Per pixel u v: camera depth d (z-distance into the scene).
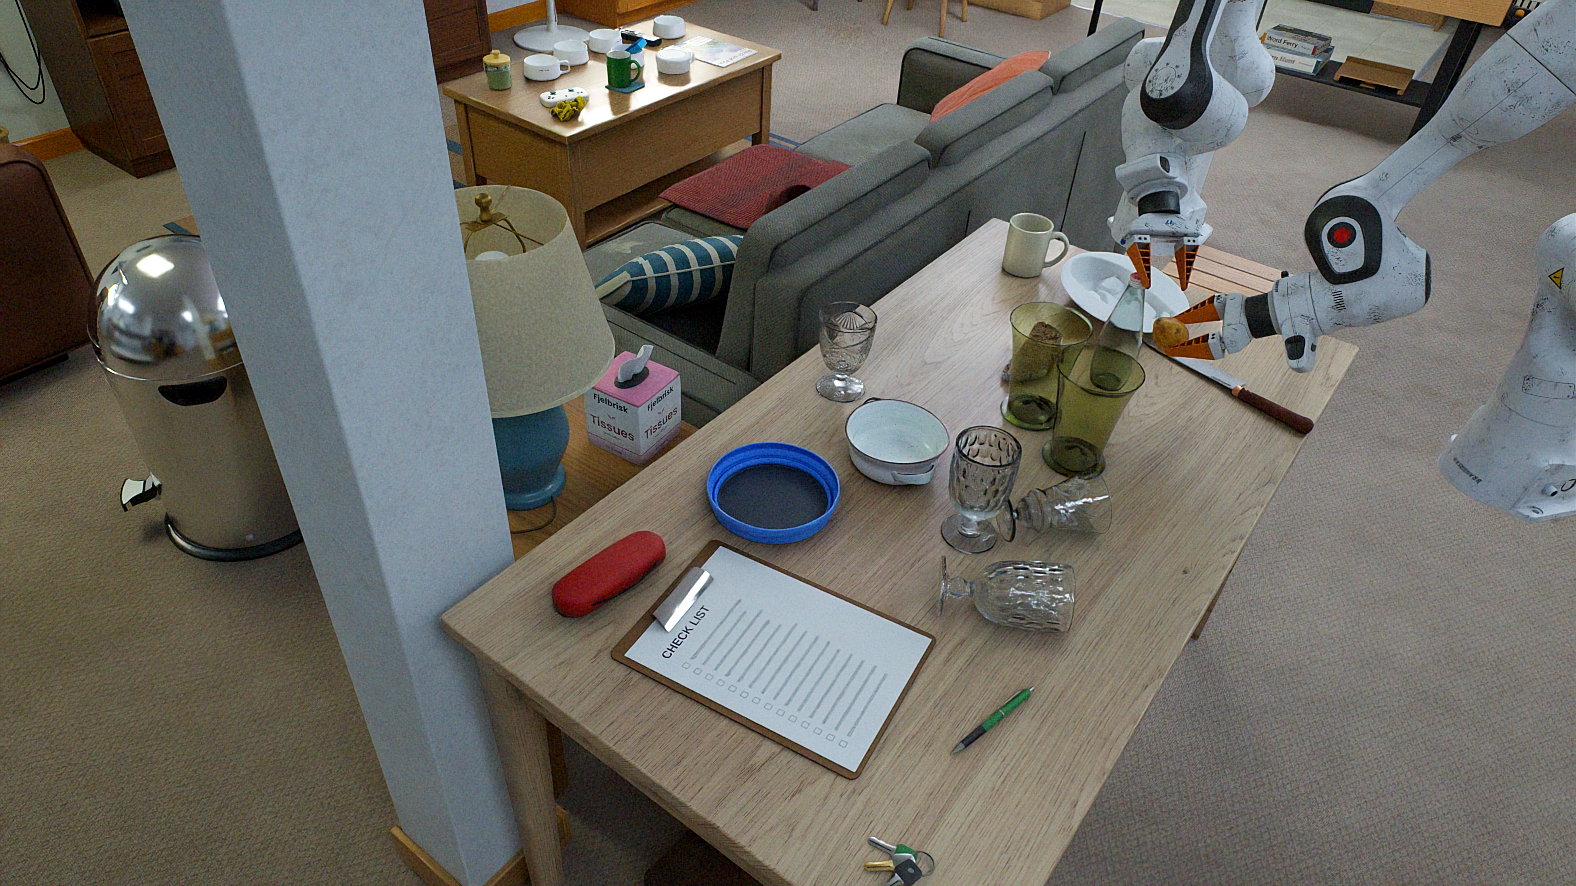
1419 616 2.333
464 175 3.814
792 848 1.019
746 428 1.533
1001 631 1.251
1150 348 1.759
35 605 2.159
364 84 0.907
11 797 1.824
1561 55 1.132
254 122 0.845
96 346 1.987
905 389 1.630
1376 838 1.895
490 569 1.333
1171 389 1.667
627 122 3.258
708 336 2.281
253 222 0.937
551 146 3.139
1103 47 2.662
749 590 1.276
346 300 0.985
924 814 1.055
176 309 1.947
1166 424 1.593
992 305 1.843
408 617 1.245
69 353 2.846
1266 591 2.369
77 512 2.375
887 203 2.019
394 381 1.074
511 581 1.274
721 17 5.426
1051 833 1.046
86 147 3.835
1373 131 4.624
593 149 3.187
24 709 1.964
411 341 1.070
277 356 1.056
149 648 2.088
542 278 1.311
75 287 2.668
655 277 1.986
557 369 1.366
